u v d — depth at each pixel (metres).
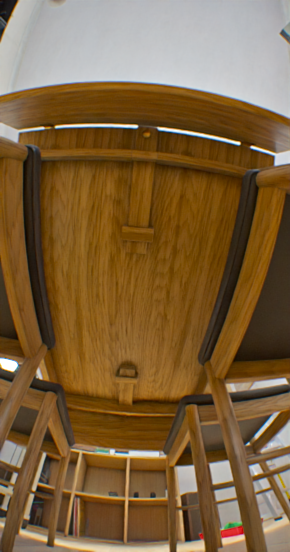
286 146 0.437
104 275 0.669
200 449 0.340
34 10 1.076
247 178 0.299
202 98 0.307
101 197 0.585
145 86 0.299
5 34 0.997
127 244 0.607
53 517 0.295
